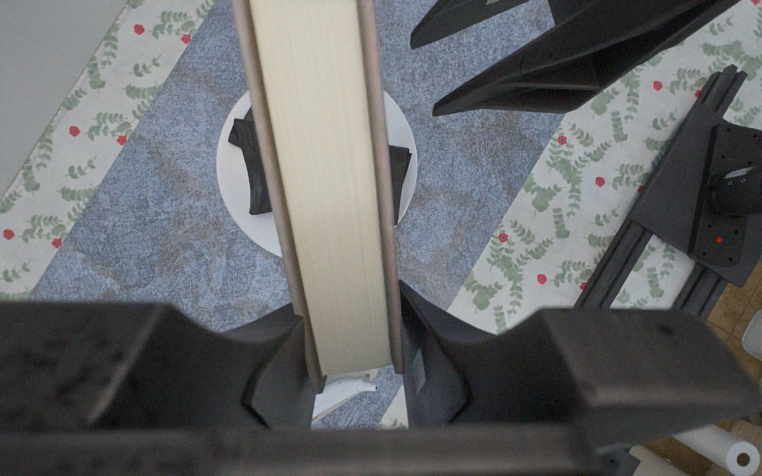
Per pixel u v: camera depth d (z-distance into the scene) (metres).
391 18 0.464
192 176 0.454
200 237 0.454
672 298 0.482
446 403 0.066
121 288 0.450
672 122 0.481
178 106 0.453
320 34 0.070
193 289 0.454
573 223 0.476
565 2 0.158
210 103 0.454
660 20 0.098
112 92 0.450
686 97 0.482
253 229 0.414
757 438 1.181
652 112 0.480
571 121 0.475
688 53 0.482
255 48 0.069
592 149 0.476
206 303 0.455
